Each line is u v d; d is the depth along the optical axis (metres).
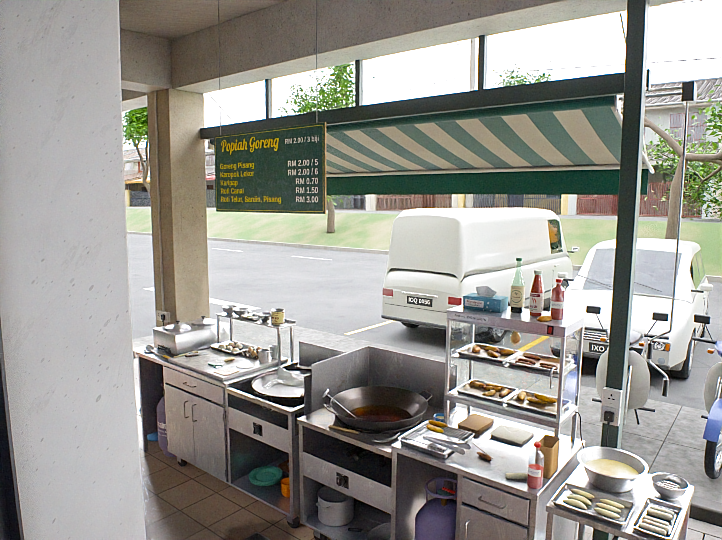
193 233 4.685
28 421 0.844
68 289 0.879
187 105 4.524
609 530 2.066
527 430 2.882
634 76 2.364
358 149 4.100
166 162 4.487
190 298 4.717
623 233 2.463
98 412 0.936
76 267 0.887
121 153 0.931
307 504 3.253
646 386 4.462
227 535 3.282
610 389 2.537
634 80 2.366
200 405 3.743
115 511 0.975
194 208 4.671
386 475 2.990
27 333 0.834
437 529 2.674
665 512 2.122
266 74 3.928
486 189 4.130
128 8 3.620
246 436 3.731
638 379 4.426
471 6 2.703
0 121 0.778
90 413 0.925
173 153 4.463
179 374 3.875
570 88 2.679
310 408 3.286
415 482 2.899
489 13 2.647
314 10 3.365
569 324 2.501
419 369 3.369
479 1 2.673
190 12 3.722
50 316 0.860
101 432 0.943
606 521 2.086
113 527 0.974
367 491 2.852
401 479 2.784
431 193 4.441
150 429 4.422
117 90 0.914
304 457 3.139
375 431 2.931
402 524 2.833
